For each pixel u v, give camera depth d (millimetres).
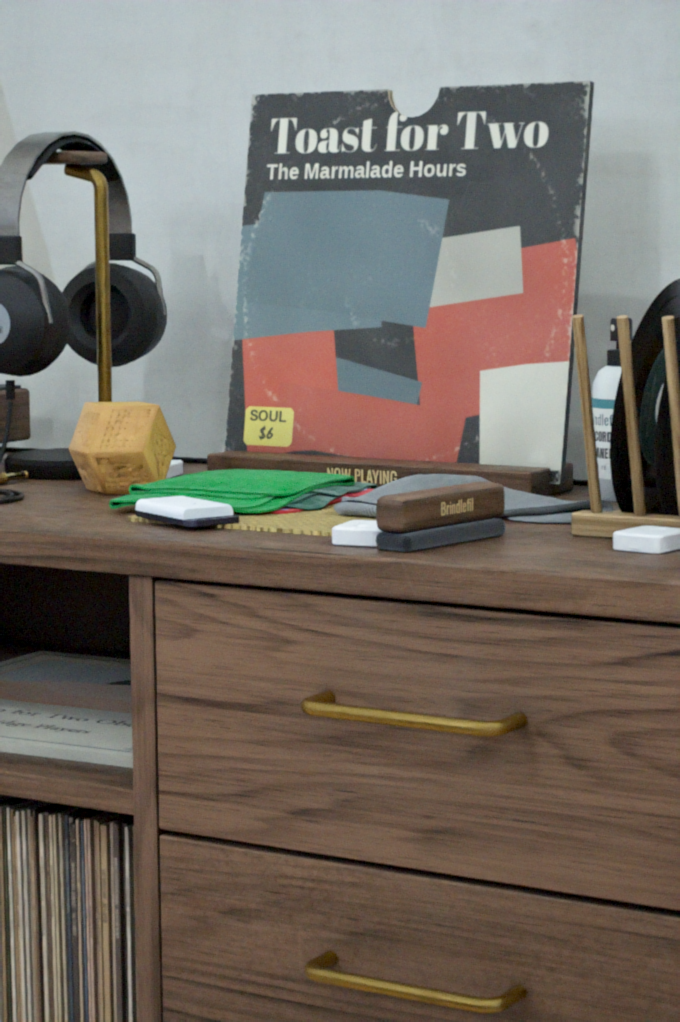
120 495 1841
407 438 1882
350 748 1529
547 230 1827
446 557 1495
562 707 1445
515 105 1848
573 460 1954
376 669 1512
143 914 1635
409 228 1892
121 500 1728
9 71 2217
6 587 2210
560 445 1812
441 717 1449
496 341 1845
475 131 1865
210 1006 1612
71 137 1968
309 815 1552
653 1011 1435
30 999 1761
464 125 1871
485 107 1862
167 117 2129
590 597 1422
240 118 2088
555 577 1433
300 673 1543
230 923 1596
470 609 1472
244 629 1562
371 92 1917
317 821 1549
